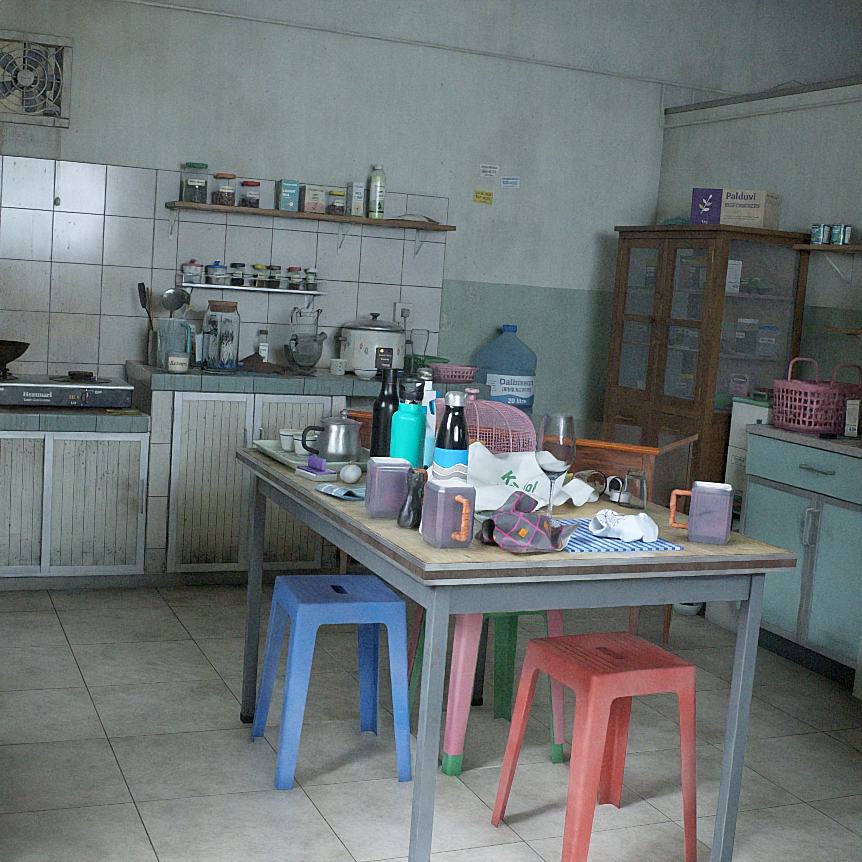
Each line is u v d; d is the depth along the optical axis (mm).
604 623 4589
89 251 4870
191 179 4847
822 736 3525
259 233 5130
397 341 5068
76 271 4861
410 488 2374
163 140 4928
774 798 3055
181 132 4952
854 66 6218
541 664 2680
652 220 5875
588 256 5766
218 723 3301
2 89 4680
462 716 3062
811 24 6078
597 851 2699
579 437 3946
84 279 4878
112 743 3106
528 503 2372
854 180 4638
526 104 5531
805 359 4446
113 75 4816
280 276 5112
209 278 4996
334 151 5213
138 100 4867
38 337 4840
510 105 5501
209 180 5016
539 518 2291
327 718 3401
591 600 2281
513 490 2671
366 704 3306
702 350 4717
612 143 5731
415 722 3420
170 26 4874
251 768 3019
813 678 4078
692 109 5606
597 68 5645
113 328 4950
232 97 5012
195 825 2683
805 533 4143
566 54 5573
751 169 5215
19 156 4721
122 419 4449
